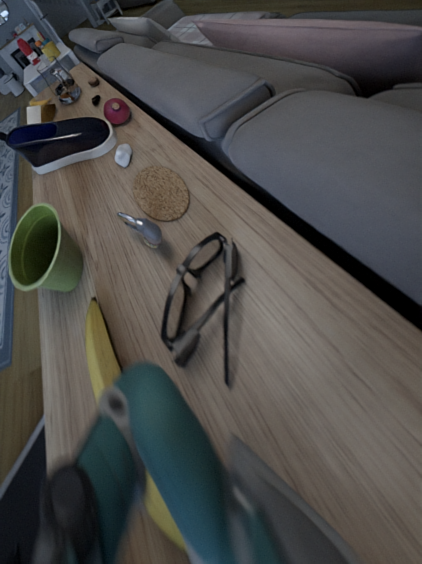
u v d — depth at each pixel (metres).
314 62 0.411
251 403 0.177
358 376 0.160
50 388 0.255
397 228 0.157
